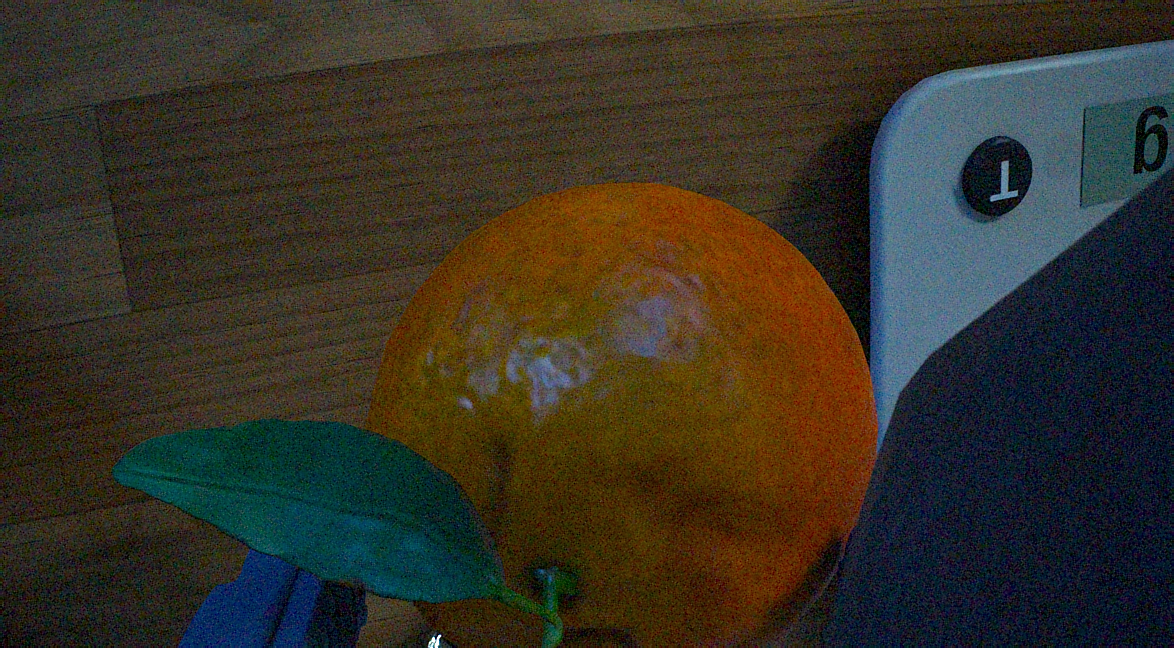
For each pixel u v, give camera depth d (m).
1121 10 0.273
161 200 0.225
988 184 0.256
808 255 0.273
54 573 0.248
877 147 0.250
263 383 0.246
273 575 0.125
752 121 0.256
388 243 0.243
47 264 0.223
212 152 0.225
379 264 0.244
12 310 0.224
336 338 0.247
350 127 0.231
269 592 0.122
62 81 0.211
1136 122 0.265
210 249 0.232
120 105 0.216
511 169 0.245
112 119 0.217
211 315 0.237
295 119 0.228
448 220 0.245
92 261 0.226
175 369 0.239
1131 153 0.268
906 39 0.259
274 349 0.244
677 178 0.256
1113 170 0.268
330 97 0.228
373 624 0.277
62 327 0.229
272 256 0.237
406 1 0.225
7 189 0.215
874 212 0.255
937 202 0.256
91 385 0.235
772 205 0.265
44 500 0.241
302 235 0.237
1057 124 0.258
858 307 0.283
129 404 0.239
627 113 0.247
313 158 0.232
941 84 0.246
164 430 0.243
